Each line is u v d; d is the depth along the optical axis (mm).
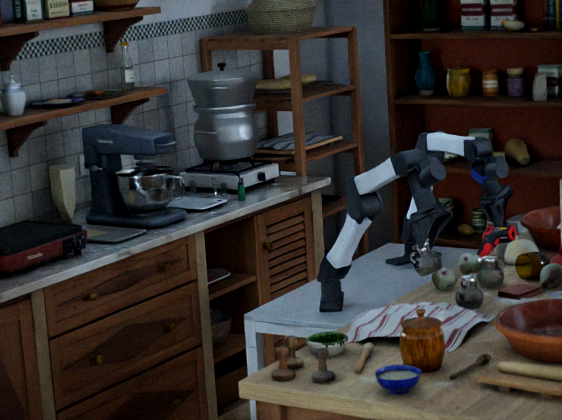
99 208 5302
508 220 6459
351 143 6390
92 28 5596
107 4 5461
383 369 3377
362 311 4298
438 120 6813
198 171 5787
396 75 6593
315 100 7011
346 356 3637
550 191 6563
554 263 4142
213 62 6278
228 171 5702
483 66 6624
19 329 4496
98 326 4808
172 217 5184
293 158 6088
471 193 6793
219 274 5562
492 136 6577
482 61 6622
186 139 6147
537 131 6539
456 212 6859
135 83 5835
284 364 3481
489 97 6421
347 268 4354
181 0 6064
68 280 4667
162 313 5113
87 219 5283
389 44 6527
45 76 5383
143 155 5145
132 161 5849
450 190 6853
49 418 4624
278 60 6715
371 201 4190
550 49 6422
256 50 6552
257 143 5813
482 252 4472
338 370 3529
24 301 4497
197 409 5325
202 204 5433
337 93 6420
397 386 3292
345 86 6322
